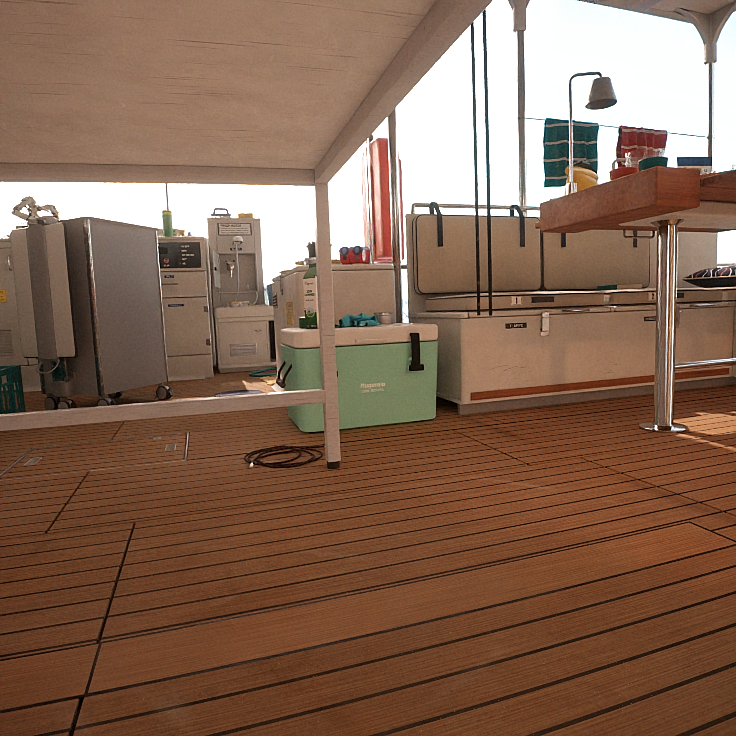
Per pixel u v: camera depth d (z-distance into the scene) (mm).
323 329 1389
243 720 550
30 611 769
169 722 549
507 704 559
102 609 773
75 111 887
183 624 730
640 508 1074
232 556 936
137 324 2549
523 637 673
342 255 2459
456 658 639
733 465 1314
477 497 1180
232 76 788
